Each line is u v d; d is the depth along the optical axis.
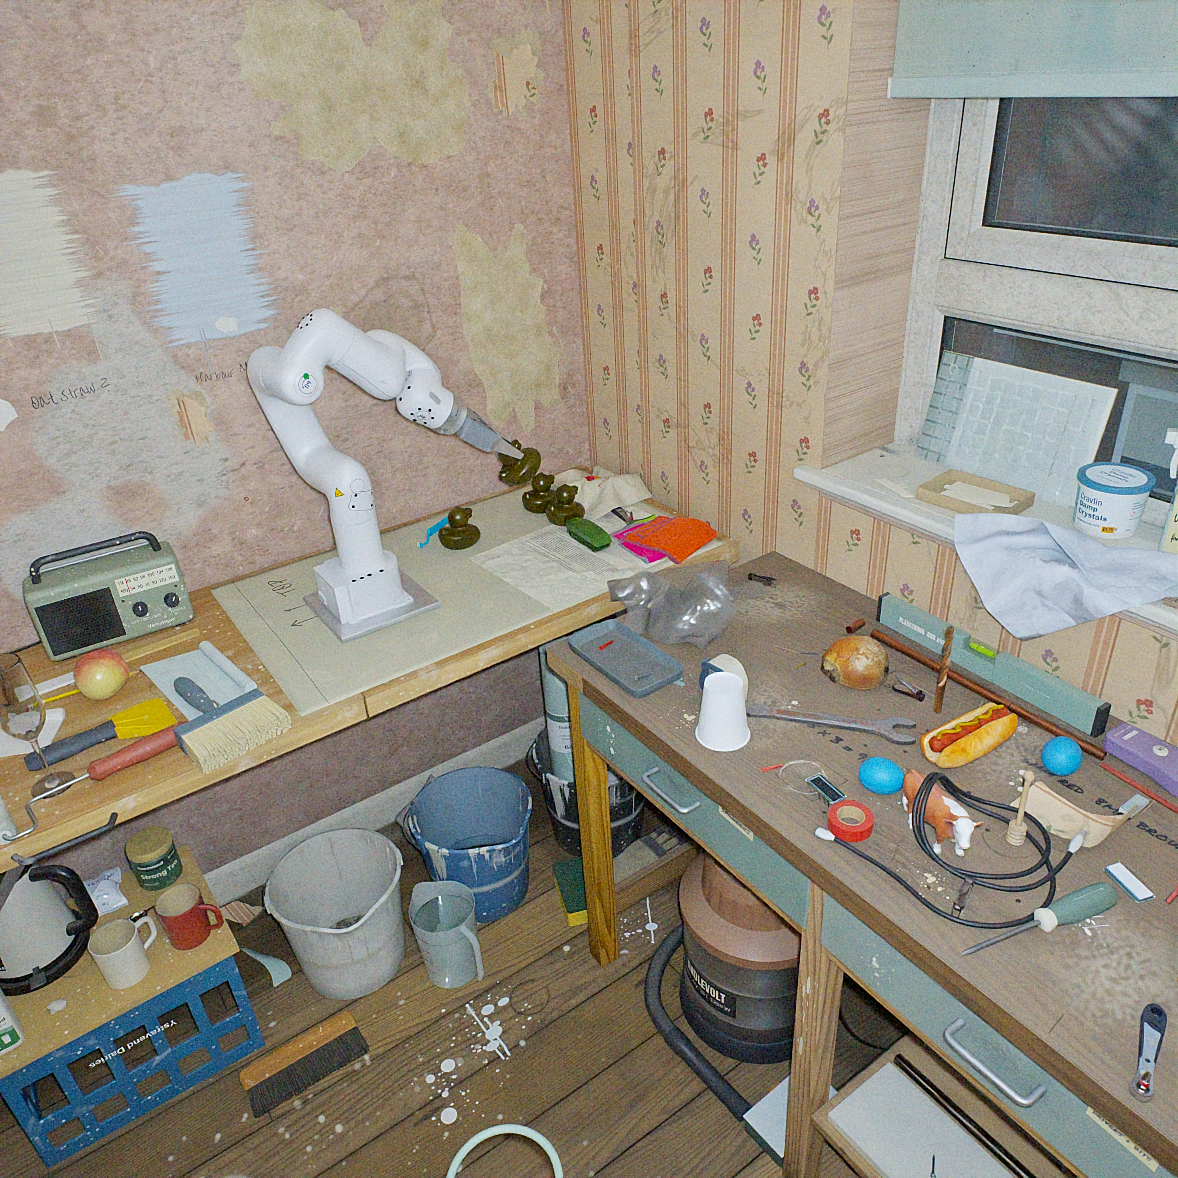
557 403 2.213
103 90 1.482
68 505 1.685
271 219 1.697
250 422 1.815
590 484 2.099
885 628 1.589
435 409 1.665
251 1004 1.952
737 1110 1.666
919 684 1.448
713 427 1.895
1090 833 1.155
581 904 2.064
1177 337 1.312
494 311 2.025
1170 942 1.020
